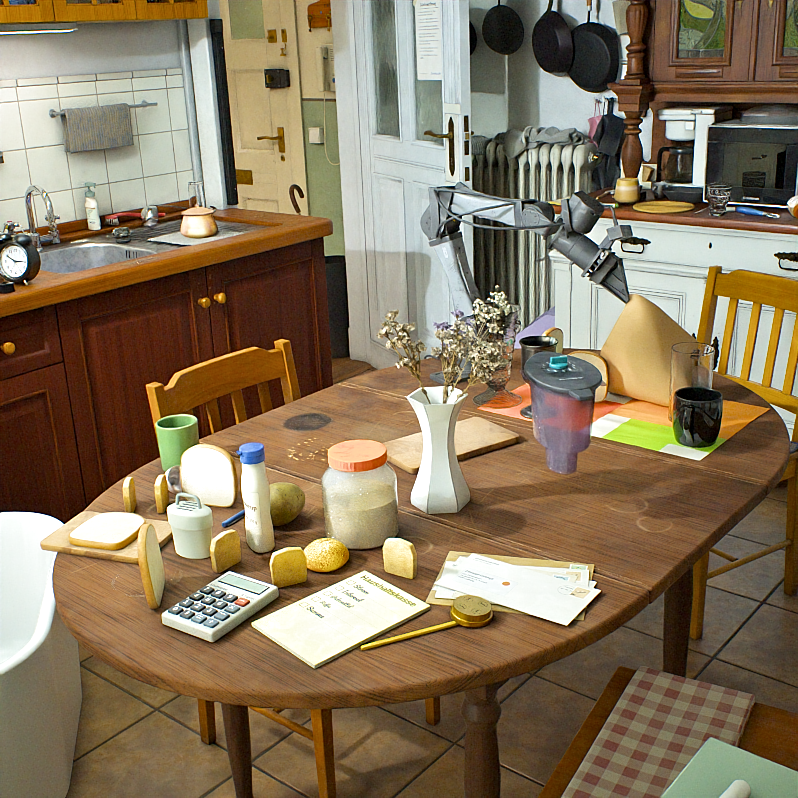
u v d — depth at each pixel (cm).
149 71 374.0
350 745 238.0
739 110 377.7
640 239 358.1
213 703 237.3
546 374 165.8
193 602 150.2
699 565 264.6
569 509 179.0
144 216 366.8
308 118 515.6
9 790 207.6
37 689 206.6
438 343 437.8
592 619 145.7
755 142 341.4
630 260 362.3
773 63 337.4
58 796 221.5
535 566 160.3
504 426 217.0
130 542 170.8
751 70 342.7
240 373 233.1
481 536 171.6
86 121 351.1
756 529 329.3
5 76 333.8
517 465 197.6
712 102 382.3
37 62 341.4
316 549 161.5
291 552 156.5
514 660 137.4
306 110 515.0
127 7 329.5
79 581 162.0
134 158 376.1
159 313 316.7
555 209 372.5
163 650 142.8
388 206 454.6
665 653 223.7
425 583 157.1
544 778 224.9
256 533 166.9
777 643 269.4
